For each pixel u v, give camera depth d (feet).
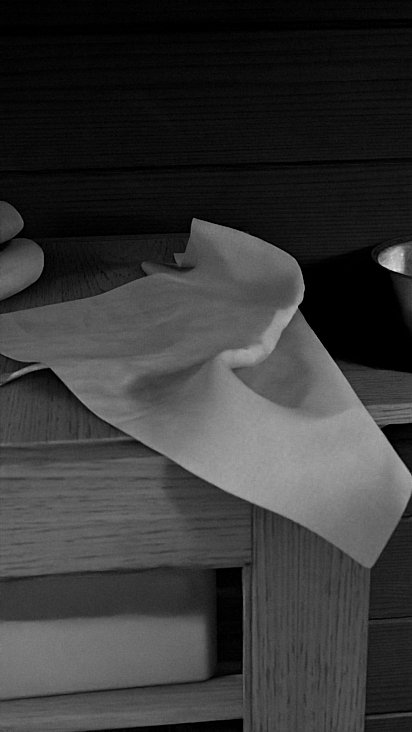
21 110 3.496
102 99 3.510
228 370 2.122
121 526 2.037
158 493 2.022
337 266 3.777
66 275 3.175
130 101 3.521
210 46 3.489
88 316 2.777
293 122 3.596
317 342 2.557
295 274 2.897
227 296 2.874
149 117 3.544
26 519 2.013
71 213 3.623
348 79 3.568
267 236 3.716
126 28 3.461
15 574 2.048
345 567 2.115
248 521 2.061
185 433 2.042
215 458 1.999
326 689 2.205
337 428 2.057
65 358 2.348
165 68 3.498
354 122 3.617
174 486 2.021
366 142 3.643
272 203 3.680
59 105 3.503
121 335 2.612
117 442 2.058
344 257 3.769
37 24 3.414
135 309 2.812
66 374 2.275
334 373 2.348
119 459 1.993
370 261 3.783
